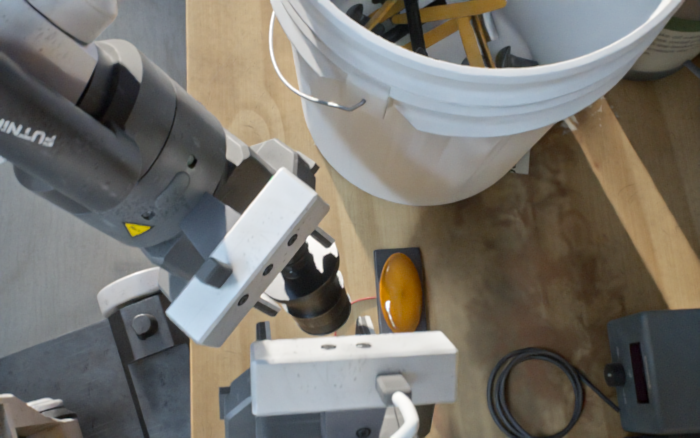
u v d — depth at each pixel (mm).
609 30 610
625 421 707
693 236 778
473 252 768
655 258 771
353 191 780
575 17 693
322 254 518
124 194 316
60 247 1668
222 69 810
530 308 755
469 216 777
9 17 285
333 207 775
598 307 757
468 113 476
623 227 778
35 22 290
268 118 797
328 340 324
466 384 735
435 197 740
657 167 796
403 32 795
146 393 1410
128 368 1421
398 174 672
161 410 1403
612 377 700
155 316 1425
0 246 1665
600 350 747
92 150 299
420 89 462
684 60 783
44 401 1295
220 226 354
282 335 742
